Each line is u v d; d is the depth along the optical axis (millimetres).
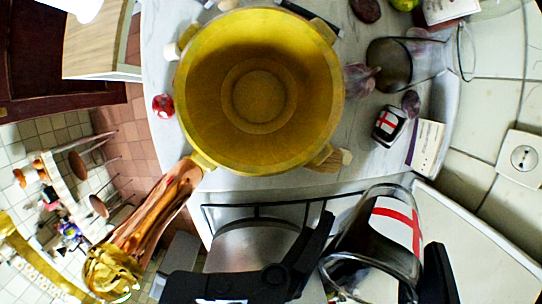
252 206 259
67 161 680
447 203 143
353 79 146
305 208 286
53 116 521
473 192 103
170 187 137
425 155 181
